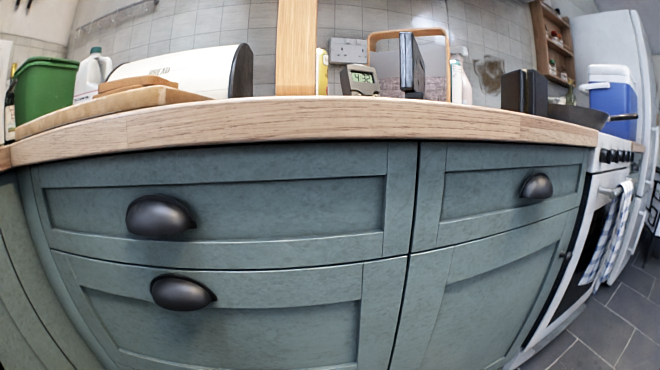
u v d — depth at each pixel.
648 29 0.621
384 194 0.271
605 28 0.666
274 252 0.253
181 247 0.228
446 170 0.278
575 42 0.943
